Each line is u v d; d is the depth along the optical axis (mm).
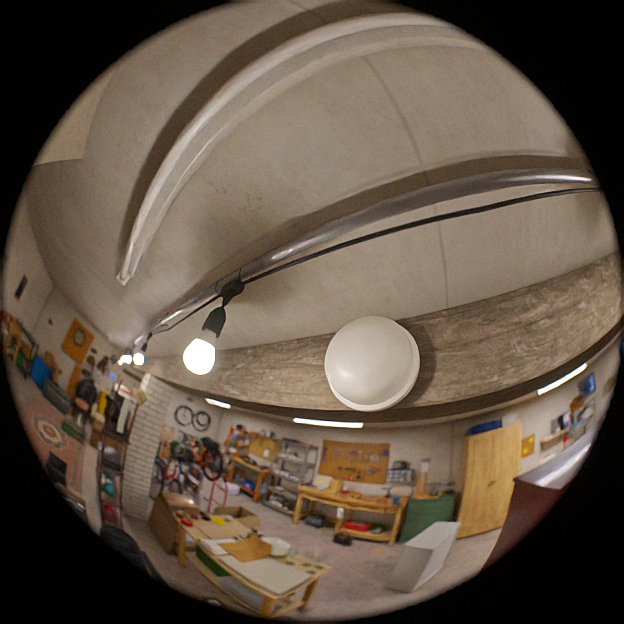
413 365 400
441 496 1518
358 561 845
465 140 163
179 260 500
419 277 415
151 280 612
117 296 828
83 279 797
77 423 1193
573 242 138
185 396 4903
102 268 615
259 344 851
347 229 284
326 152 250
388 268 415
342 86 153
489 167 177
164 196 277
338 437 3545
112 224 391
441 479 1915
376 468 2700
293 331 703
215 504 2014
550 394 1289
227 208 355
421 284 430
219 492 2652
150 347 1621
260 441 4348
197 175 293
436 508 1367
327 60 101
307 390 566
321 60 98
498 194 206
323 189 304
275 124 217
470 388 316
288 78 126
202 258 482
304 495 2458
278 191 318
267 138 237
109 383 2915
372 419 583
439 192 202
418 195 218
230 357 906
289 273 482
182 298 669
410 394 397
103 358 2945
